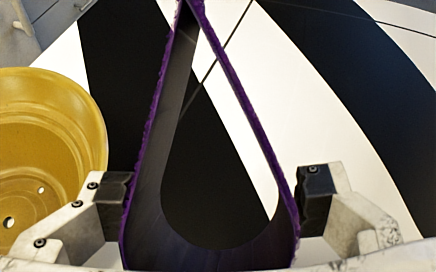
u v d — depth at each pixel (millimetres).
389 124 409
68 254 105
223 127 499
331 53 538
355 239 72
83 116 434
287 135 458
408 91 431
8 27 940
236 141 476
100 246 114
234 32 640
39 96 496
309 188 95
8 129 513
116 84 621
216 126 504
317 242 339
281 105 497
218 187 434
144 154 98
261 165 438
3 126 513
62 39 762
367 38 535
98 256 407
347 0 618
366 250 66
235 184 430
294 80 522
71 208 109
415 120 393
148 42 682
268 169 431
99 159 355
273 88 524
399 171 354
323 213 93
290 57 559
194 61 613
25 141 512
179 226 410
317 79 510
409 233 287
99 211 112
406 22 528
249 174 434
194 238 393
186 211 422
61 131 470
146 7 769
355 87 475
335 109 461
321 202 92
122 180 118
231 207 409
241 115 505
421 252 51
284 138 456
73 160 441
